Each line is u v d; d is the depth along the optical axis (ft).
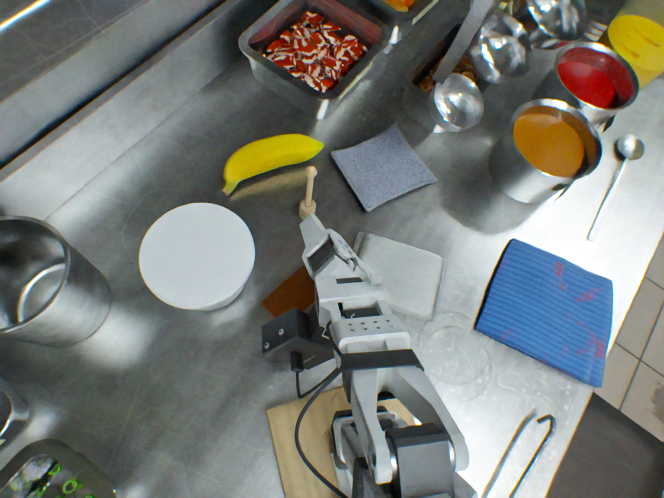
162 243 1.450
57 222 1.702
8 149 1.439
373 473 0.752
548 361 1.682
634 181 2.108
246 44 1.876
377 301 1.222
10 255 1.436
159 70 1.717
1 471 1.202
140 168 1.831
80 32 0.412
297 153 1.822
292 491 1.411
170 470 1.432
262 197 1.845
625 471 4.252
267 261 1.741
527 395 1.659
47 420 1.445
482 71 1.639
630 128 2.235
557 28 1.921
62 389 1.485
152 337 1.582
